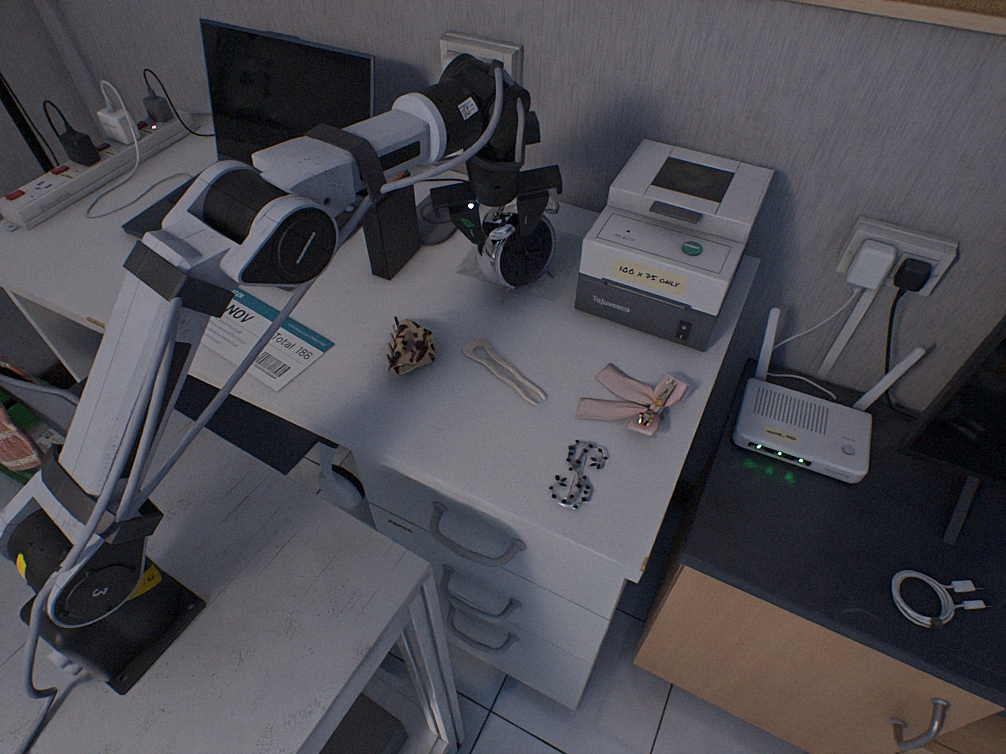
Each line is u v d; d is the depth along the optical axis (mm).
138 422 380
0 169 1410
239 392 772
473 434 719
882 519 868
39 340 1628
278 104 971
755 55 781
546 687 1130
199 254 406
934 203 802
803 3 722
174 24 1206
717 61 806
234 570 580
